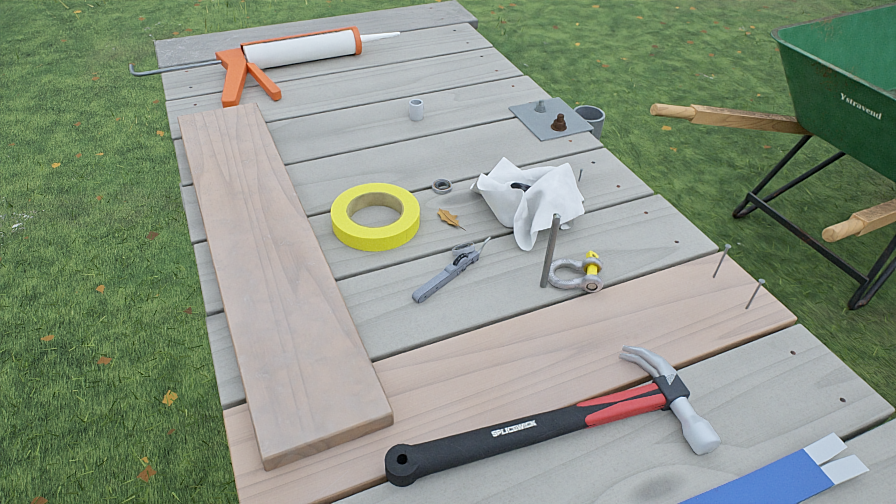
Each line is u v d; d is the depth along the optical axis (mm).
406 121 1071
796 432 633
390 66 1226
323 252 818
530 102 1130
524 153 1005
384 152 998
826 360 703
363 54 1263
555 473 593
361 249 821
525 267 805
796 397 664
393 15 1418
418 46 1298
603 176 962
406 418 634
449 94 1146
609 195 926
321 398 621
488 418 636
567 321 737
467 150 1008
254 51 1160
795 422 641
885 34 1936
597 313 748
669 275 800
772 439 626
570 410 619
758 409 652
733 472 598
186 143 959
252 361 653
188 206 883
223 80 1166
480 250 814
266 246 787
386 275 788
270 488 575
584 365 690
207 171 905
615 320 740
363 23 1381
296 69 1207
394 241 818
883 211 1431
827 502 578
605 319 741
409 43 1308
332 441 599
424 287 756
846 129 1673
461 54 1274
